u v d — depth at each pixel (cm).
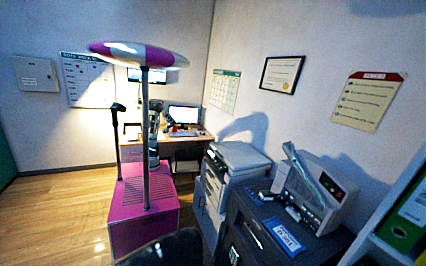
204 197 154.6
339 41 90.7
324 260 71.0
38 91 186.1
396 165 72.3
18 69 166.0
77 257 135.7
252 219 90.1
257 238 92.2
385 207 50.9
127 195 129.6
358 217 85.4
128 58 73.5
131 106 233.8
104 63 200.2
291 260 69.0
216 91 228.2
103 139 235.6
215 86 230.5
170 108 243.2
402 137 70.4
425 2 63.8
